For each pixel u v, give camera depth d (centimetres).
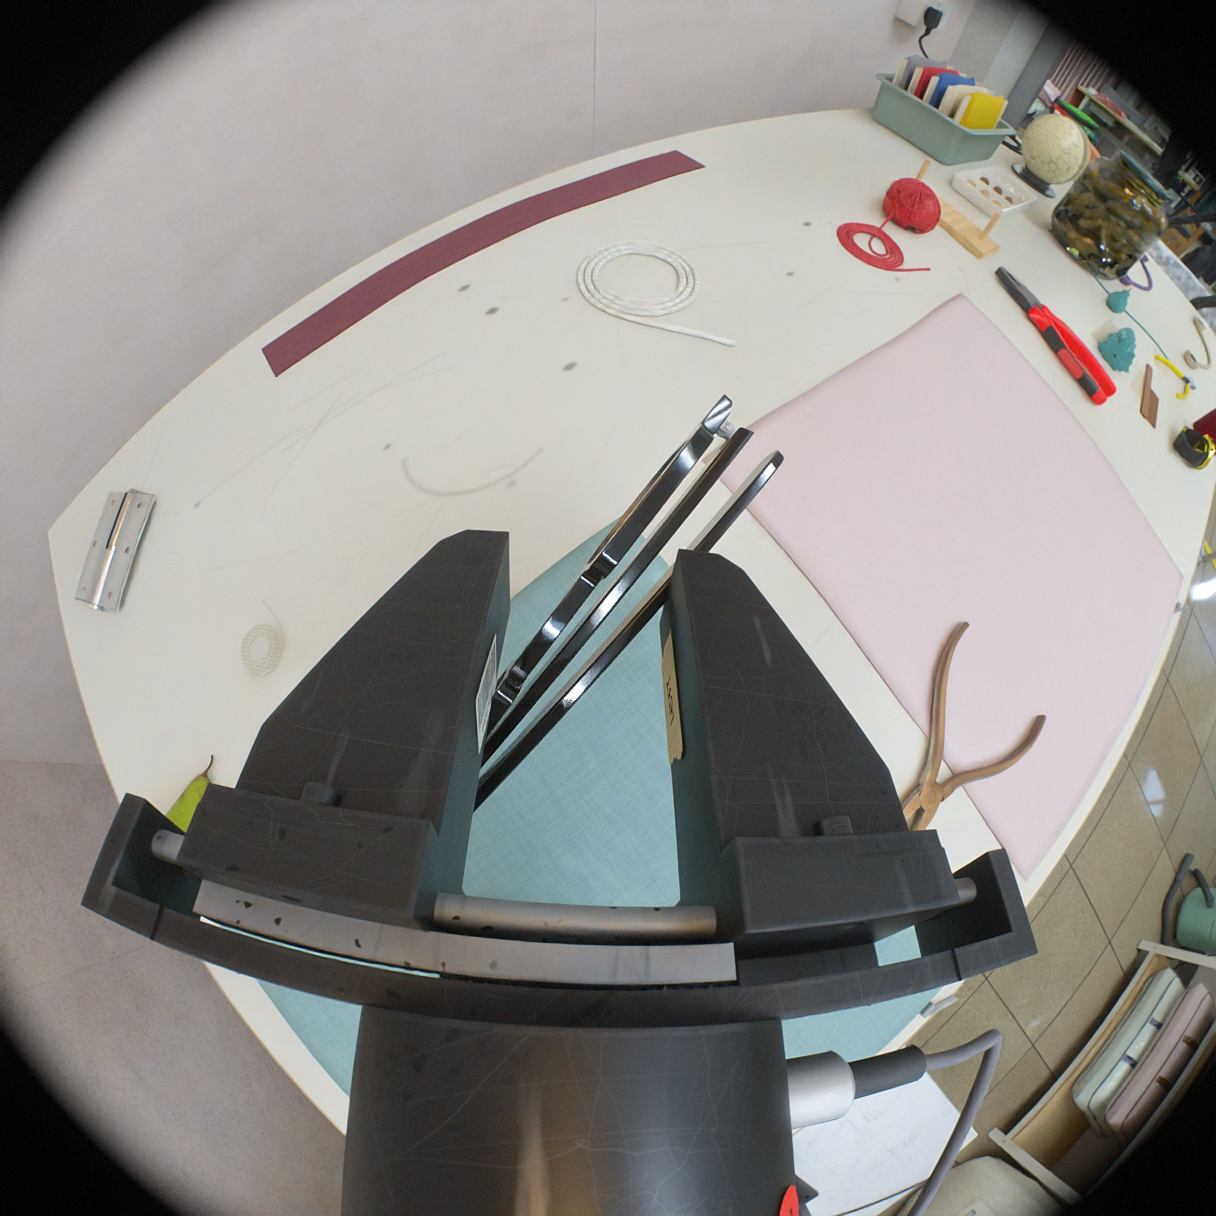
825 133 48.0
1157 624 32.8
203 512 31.7
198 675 29.0
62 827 56.3
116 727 27.6
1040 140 43.1
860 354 37.3
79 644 28.8
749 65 48.1
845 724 8.7
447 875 6.9
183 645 29.4
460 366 35.1
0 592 36.3
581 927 6.2
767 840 6.3
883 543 33.0
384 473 32.9
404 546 31.7
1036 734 29.3
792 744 8.2
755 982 6.9
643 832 28.2
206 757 27.8
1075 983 98.8
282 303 45.0
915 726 30.4
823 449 34.5
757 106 57.0
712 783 7.5
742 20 39.4
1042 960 101.4
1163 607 33.1
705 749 8.1
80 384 31.7
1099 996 96.9
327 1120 62.4
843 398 35.7
